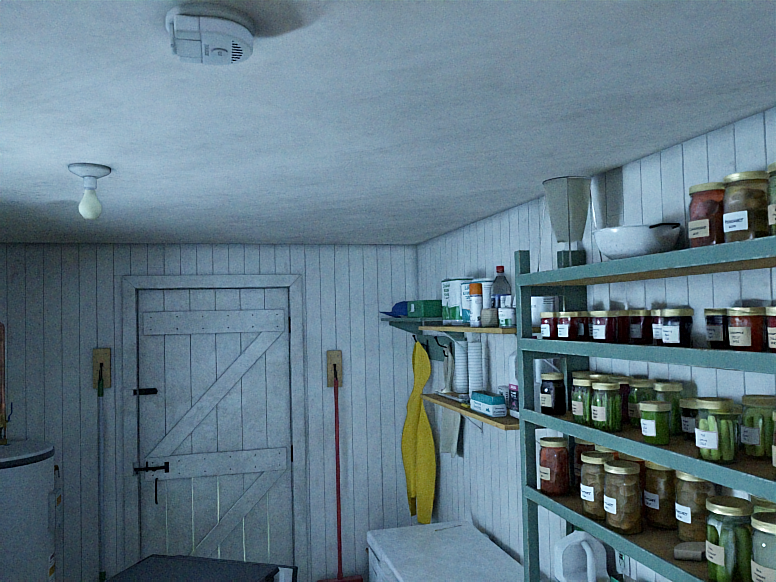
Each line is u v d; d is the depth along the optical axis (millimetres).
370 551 2952
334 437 3907
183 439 3687
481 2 928
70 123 1443
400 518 3992
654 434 1561
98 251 3610
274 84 1233
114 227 3031
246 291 3821
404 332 4044
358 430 3946
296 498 3818
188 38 928
